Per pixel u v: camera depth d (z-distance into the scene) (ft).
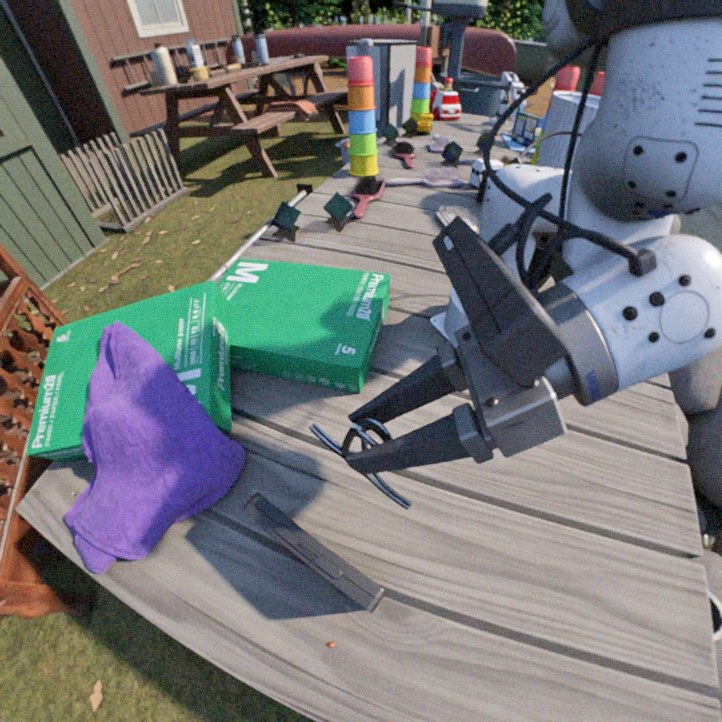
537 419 0.545
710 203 0.422
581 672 0.868
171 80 6.370
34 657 2.055
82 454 1.317
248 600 1.057
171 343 1.352
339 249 2.384
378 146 4.010
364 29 9.745
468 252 0.533
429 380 0.777
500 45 9.281
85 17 9.004
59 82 10.734
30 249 5.016
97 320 1.460
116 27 10.050
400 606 1.044
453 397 1.579
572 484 1.282
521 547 1.144
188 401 1.199
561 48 0.636
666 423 1.433
